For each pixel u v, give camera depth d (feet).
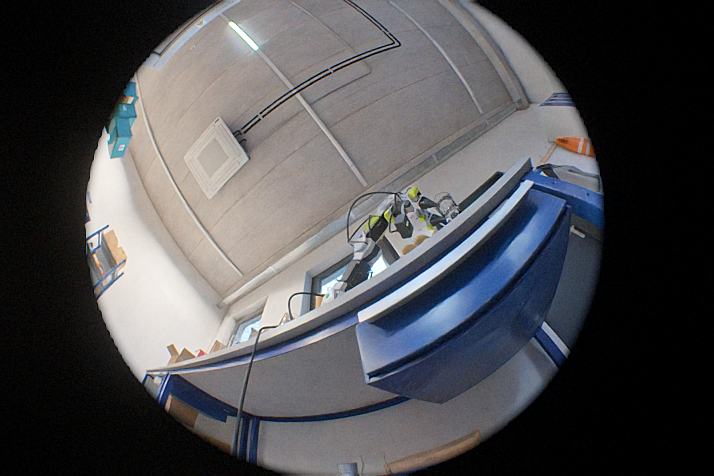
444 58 7.230
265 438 1.832
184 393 1.649
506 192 1.000
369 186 9.720
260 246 10.239
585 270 1.366
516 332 0.789
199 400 1.839
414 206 1.908
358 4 5.474
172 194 8.523
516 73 6.455
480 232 0.803
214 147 7.272
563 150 2.888
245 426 2.044
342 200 9.835
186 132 7.449
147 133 6.614
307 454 1.358
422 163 8.358
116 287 3.438
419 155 9.370
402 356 0.657
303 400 1.779
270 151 8.660
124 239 5.132
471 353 0.710
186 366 1.507
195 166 7.399
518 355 1.374
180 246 9.700
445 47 6.868
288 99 7.839
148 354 3.313
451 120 8.758
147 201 7.994
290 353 1.299
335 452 1.352
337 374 1.478
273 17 5.411
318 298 4.381
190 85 6.323
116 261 3.457
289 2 4.921
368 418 1.949
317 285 7.970
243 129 8.070
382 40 6.822
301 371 1.423
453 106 8.452
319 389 1.617
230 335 8.494
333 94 7.981
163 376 1.513
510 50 4.963
